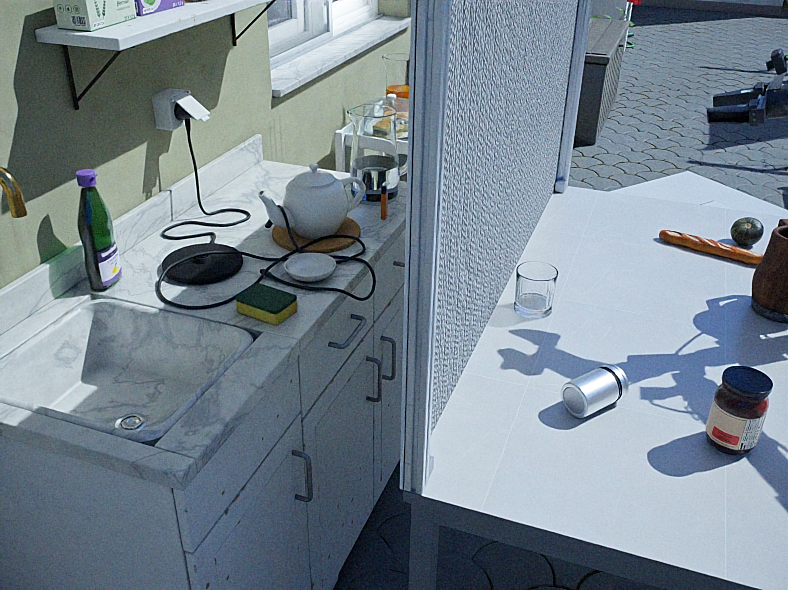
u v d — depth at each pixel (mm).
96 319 1440
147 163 1643
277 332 1345
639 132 5037
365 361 1720
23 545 1297
